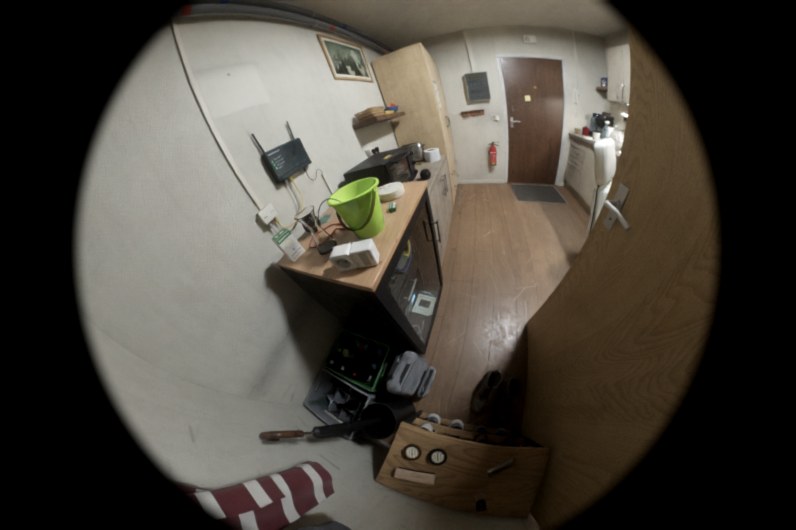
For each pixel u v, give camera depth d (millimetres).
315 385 784
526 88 1196
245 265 529
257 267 580
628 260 183
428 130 1456
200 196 335
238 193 475
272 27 262
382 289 438
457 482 211
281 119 565
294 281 704
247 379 452
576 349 340
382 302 441
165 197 212
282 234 512
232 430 193
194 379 238
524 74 1069
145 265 159
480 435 408
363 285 391
